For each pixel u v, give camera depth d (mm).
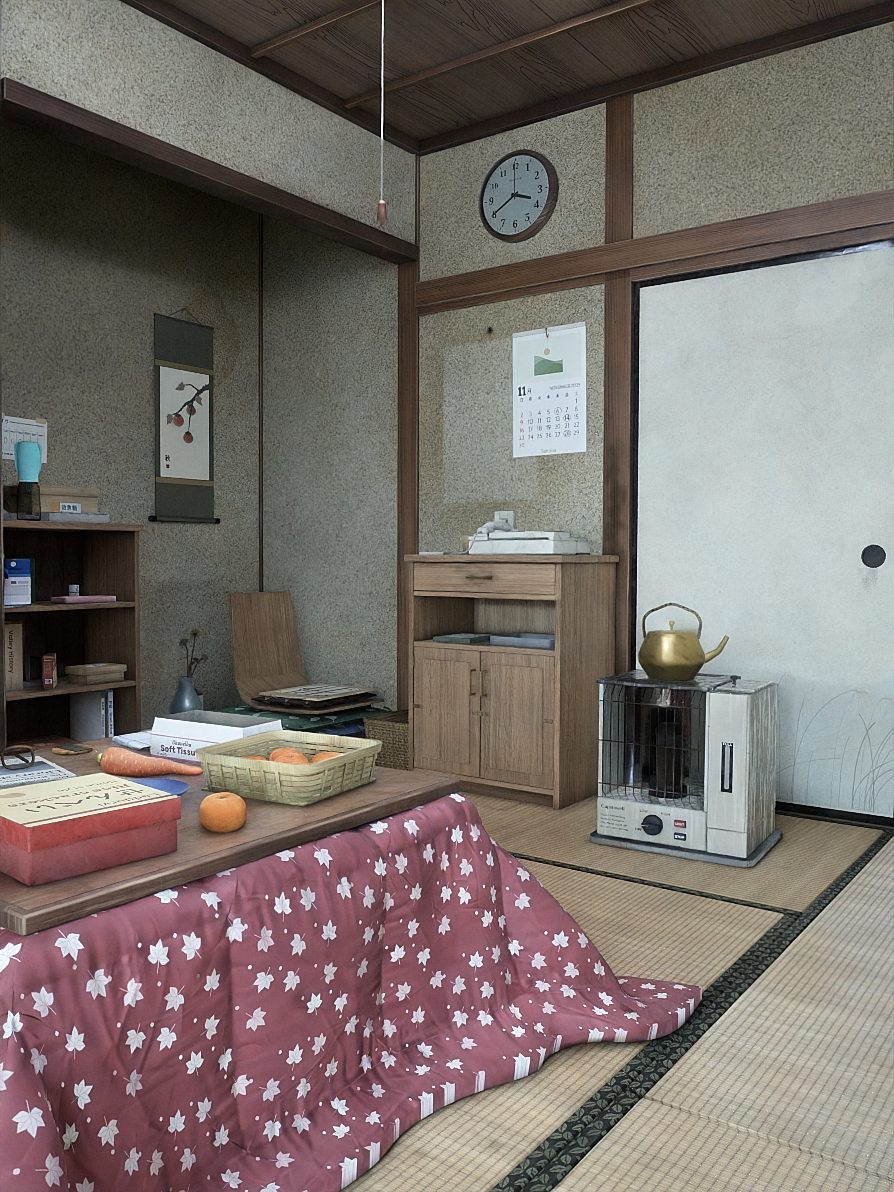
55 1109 971
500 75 3250
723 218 3118
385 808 1497
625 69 3203
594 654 3248
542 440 3534
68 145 3570
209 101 2991
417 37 3009
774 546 3070
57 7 2567
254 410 4352
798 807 3051
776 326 3042
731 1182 1231
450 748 3322
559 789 3084
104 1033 1039
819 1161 1273
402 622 3929
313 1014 1294
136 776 1660
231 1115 1193
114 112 2721
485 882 1588
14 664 3221
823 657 2993
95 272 3682
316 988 1298
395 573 3958
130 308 3813
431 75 3205
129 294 3807
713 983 1821
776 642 3076
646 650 2731
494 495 3667
